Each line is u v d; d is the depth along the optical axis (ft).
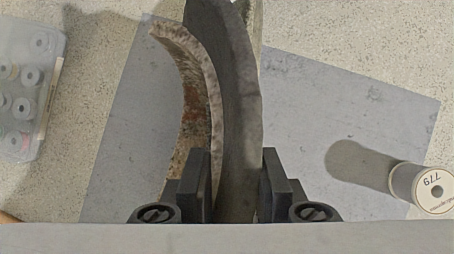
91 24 0.969
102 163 0.944
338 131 0.863
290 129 0.879
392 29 0.856
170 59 0.929
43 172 0.971
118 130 0.941
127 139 0.936
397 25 0.854
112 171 0.939
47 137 0.974
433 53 0.839
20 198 0.979
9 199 0.985
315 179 0.865
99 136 0.950
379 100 0.852
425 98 0.836
